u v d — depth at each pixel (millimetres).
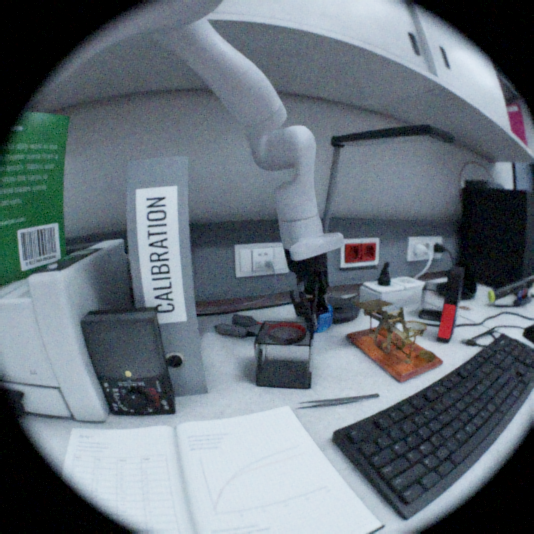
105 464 185
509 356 319
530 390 231
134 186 274
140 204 281
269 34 359
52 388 224
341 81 569
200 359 344
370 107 739
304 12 354
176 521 137
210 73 264
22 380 203
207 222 685
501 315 537
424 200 922
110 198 594
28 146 250
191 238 622
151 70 438
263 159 412
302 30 343
